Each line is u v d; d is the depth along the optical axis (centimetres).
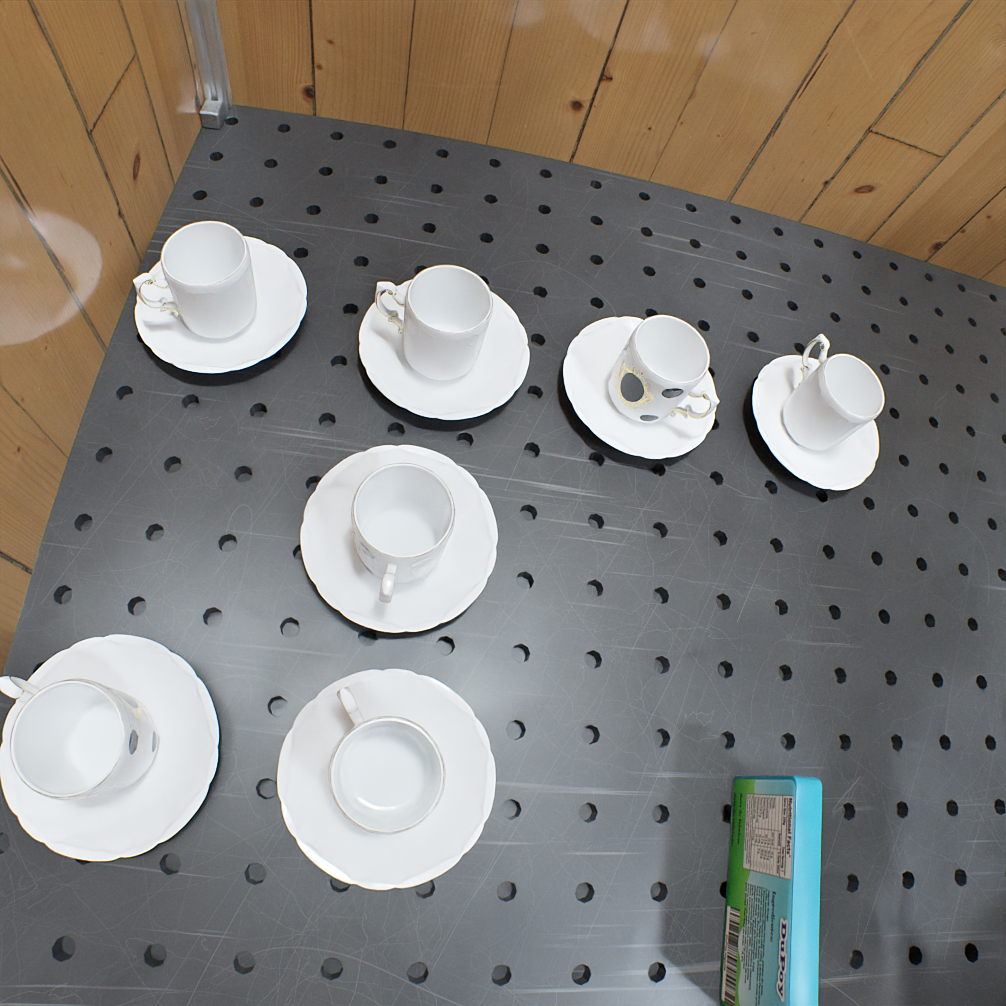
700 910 39.9
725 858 41.5
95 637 37.0
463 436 50.0
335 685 39.1
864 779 45.4
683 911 39.7
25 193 32.6
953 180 59.3
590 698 43.9
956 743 48.0
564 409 51.8
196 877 35.1
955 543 55.4
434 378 48.9
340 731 39.3
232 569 42.2
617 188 62.8
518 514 47.8
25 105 31.2
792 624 49.0
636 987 37.4
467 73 54.3
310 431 46.9
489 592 45.2
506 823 39.8
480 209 58.1
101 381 45.0
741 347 58.2
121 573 40.6
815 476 52.9
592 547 48.0
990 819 46.2
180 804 35.1
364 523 43.8
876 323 63.7
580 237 59.2
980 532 56.5
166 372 46.3
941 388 62.4
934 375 62.9
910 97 52.0
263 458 45.5
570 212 60.2
